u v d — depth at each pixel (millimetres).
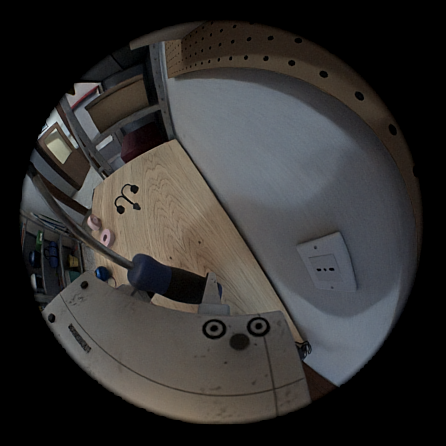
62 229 608
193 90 139
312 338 161
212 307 51
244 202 246
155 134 594
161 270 62
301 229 130
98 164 734
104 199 345
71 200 665
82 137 134
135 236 308
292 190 117
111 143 689
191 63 55
